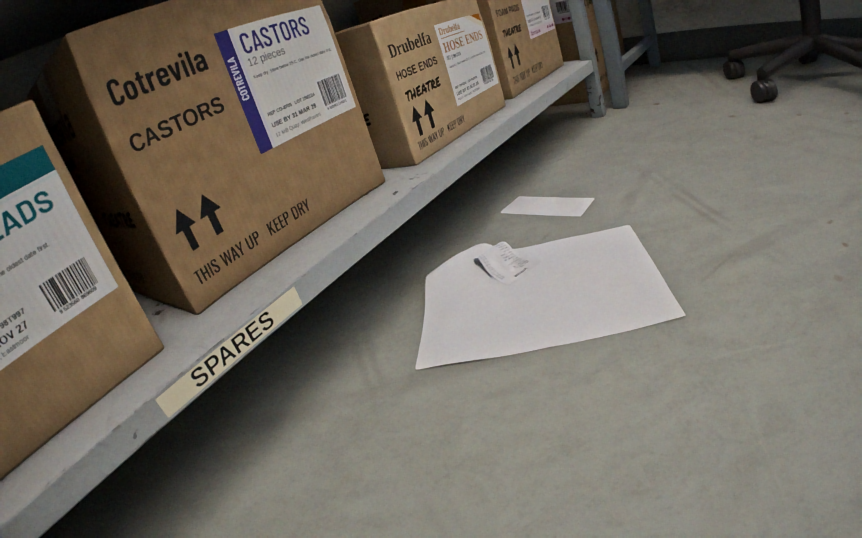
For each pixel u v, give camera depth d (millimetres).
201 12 414
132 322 372
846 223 485
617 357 436
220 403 544
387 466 400
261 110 480
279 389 540
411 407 459
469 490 357
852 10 1083
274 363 591
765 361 368
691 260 528
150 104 388
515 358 479
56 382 319
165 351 393
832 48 855
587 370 434
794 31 1218
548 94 867
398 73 616
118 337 362
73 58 329
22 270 297
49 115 435
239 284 476
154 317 467
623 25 1524
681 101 1071
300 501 387
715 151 770
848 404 298
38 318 308
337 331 618
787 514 251
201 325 418
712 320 434
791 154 679
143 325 380
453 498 354
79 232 332
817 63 1094
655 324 457
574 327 492
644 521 289
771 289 441
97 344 347
